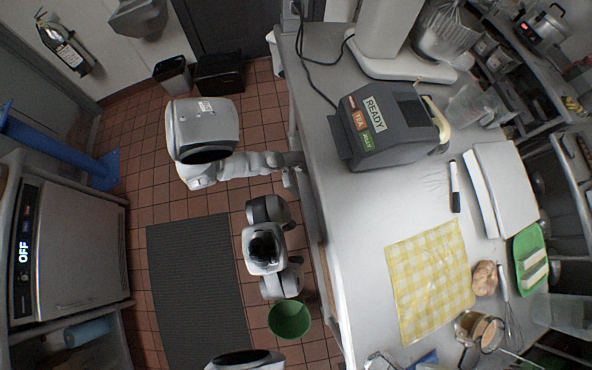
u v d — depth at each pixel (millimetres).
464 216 364
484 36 948
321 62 459
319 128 410
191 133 151
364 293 326
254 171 446
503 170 334
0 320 253
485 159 339
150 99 1529
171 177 1324
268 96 1510
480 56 1078
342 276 335
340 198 372
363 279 333
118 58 1120
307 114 419
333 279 347
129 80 1379
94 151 1390
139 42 1080
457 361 276
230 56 1327
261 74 1580
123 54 1109
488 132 433
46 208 541
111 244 957
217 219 1248
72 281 607
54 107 974
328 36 505
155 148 1388
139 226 1225
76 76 1051
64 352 639
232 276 1159
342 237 353
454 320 304
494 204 317
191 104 165
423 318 309
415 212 366
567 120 548
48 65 797
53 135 991
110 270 894
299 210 1277
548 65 671
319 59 471
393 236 354
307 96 433
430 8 288
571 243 818
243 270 1175
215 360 139
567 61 620
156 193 1291
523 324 284
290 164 522
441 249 345
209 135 157
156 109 1495
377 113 296
